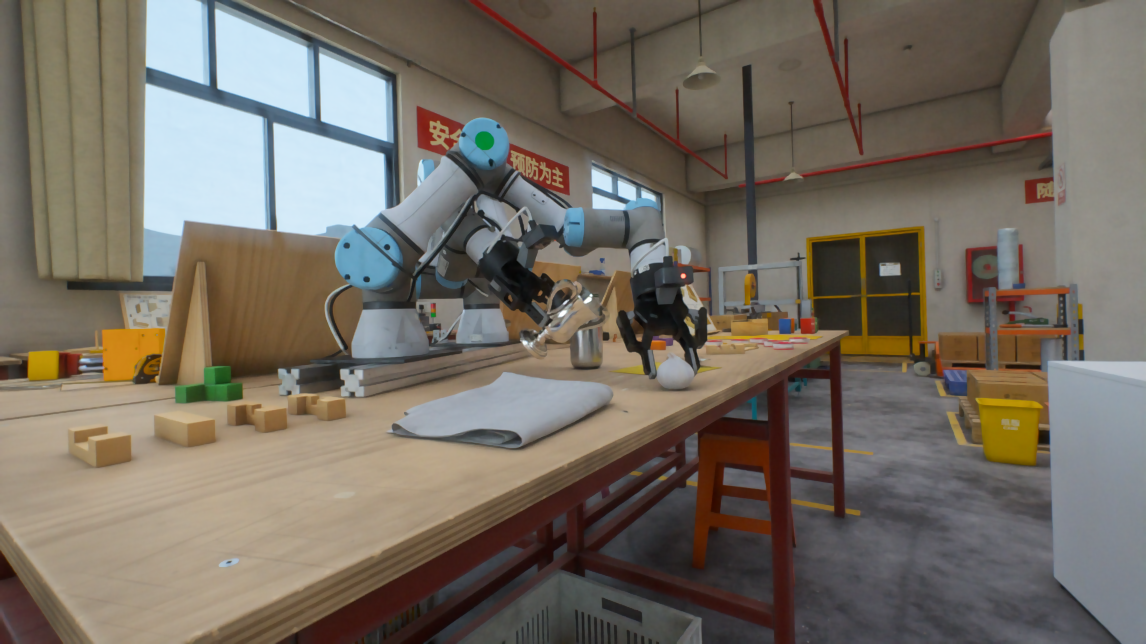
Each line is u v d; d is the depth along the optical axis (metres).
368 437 0.457
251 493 0.316
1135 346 3.657
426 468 0.358
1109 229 3.723
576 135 6.257
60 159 2.296
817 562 1.741
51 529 0.269
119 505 0.302
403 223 0.720
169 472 0.366
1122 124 3.676
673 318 0.720
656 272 0.681
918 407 4.278
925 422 3.734
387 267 0.703
